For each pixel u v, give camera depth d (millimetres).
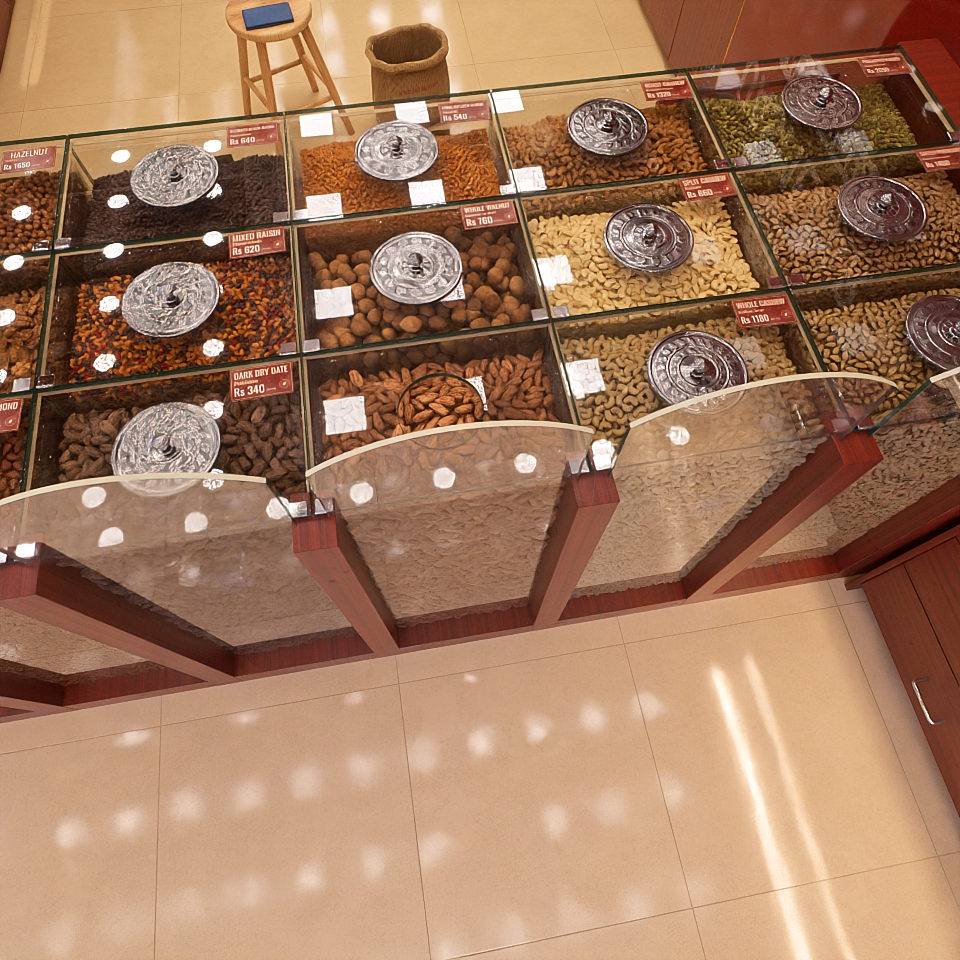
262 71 2309
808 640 1819
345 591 1172
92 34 2900
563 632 1823
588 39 2912
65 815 1626
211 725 1715
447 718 1727
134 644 1248
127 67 2809
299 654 1713
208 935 1525
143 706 1734
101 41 2881
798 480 1157
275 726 1716
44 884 1565
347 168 1314
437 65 2464
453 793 1653
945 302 1139
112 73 2792
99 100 2721
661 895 1565
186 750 1690
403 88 2467
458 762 1683
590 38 2915
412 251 1175
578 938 1528
